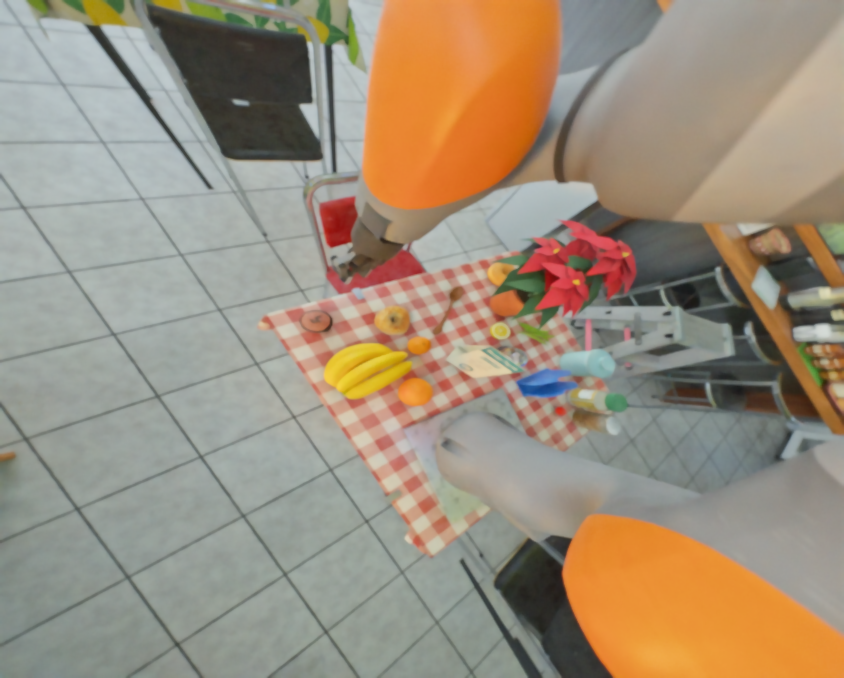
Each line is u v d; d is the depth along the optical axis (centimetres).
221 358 103.2
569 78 16.7
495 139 14.3
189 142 115.6
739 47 6.8
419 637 107.8
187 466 92.8
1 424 79.4
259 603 92.2
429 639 109.0
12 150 93.5
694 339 95.2
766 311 120.2
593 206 129.6
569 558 22.1
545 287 42.4
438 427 51.8
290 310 47.4
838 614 10.7
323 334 48.6
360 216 24.7
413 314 56.3
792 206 9.2
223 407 100.2
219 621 87.6
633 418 183.4
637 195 11.5
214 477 94.9
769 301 118.4
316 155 88.4
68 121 101.3
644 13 120.5
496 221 163.4
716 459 209.0
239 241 114.5
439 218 22.8
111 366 91.1
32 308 87.0
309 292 120.9
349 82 154.7
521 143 15.5
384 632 103.8
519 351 57.4
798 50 6.3
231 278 110.4
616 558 18.0
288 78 63.6
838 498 11.9
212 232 111.4
